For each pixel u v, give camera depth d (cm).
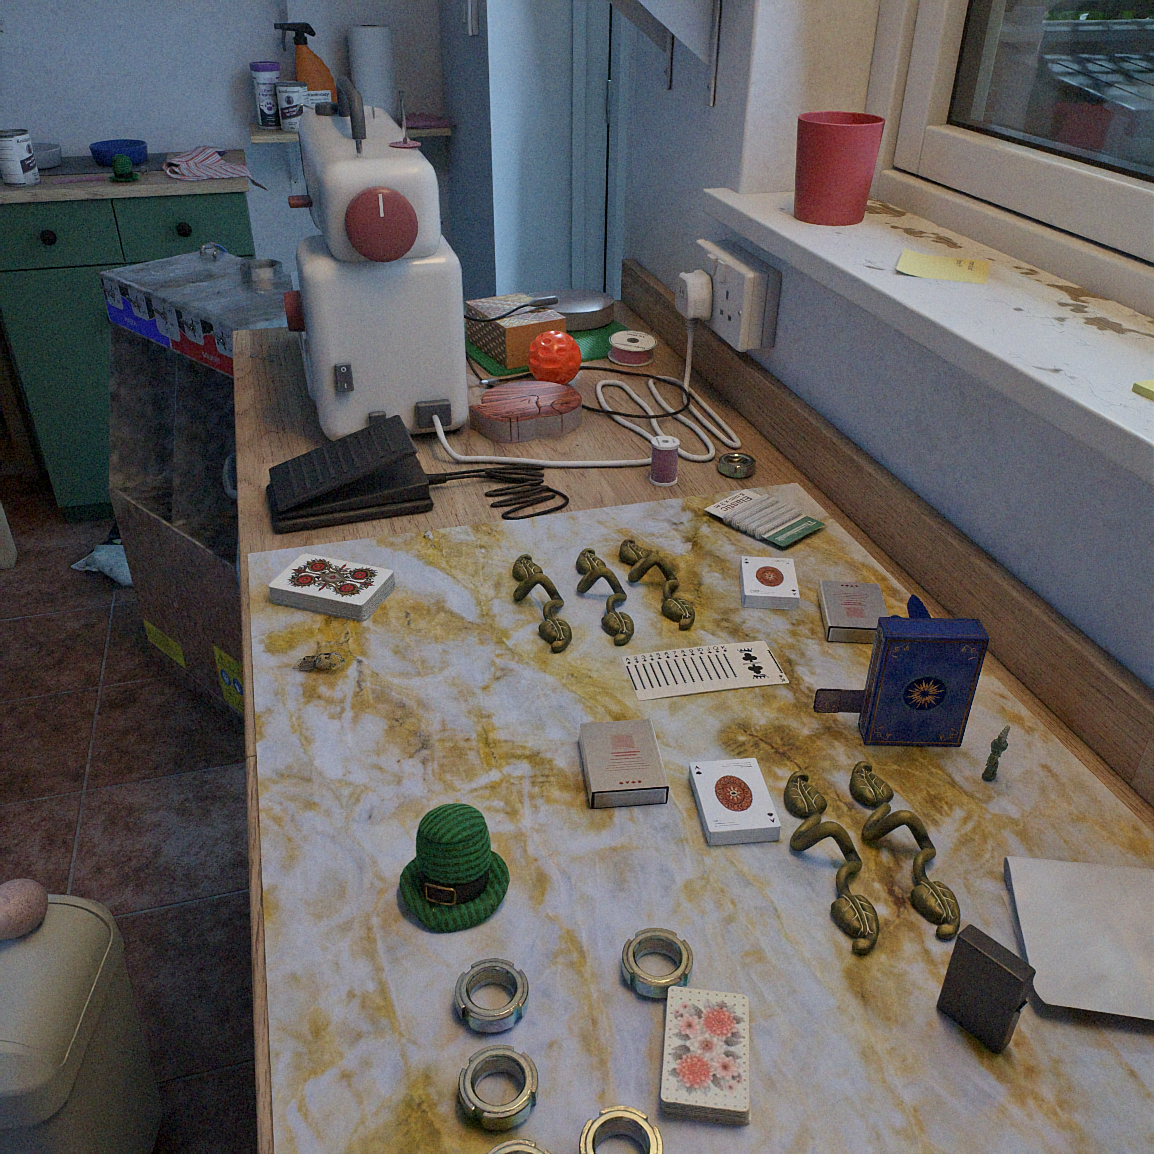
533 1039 53.2
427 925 58.7
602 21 229.4
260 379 128.9
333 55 273.1
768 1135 49.1
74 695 219.6
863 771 68.9
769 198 116.0
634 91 144.7
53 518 283.7
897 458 94.3
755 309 111.7
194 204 245.3
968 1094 50.9
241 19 263.4
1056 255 91.1
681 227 135.5
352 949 57.8
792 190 119.2
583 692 77.1
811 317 105.9
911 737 71.9
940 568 86.8
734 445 112.7
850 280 92.0
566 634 82.0
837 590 86.3
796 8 109.0
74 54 257.5
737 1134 49.1
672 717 74.8
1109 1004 53.7
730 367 122.0
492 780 69.2
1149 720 66.8
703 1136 49.1
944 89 106.9
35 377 255.3
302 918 59.5
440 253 104.8
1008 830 65.8
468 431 116.4
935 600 88.2
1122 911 58.1
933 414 88.1
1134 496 68.0
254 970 56.7
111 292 188.6
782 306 111.6
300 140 123.1
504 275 252.6
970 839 65.1
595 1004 55.0
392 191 97.4
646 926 59.3
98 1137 117.5
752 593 86.4
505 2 222.2
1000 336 78.0
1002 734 67.5
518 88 231.7
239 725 209.2
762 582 87.8
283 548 94.5
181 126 271.8
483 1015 52.9
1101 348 75.9
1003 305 84.3
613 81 234.0
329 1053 52.5
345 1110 50.0
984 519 83.4
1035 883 59.9
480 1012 53.0
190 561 193.2
